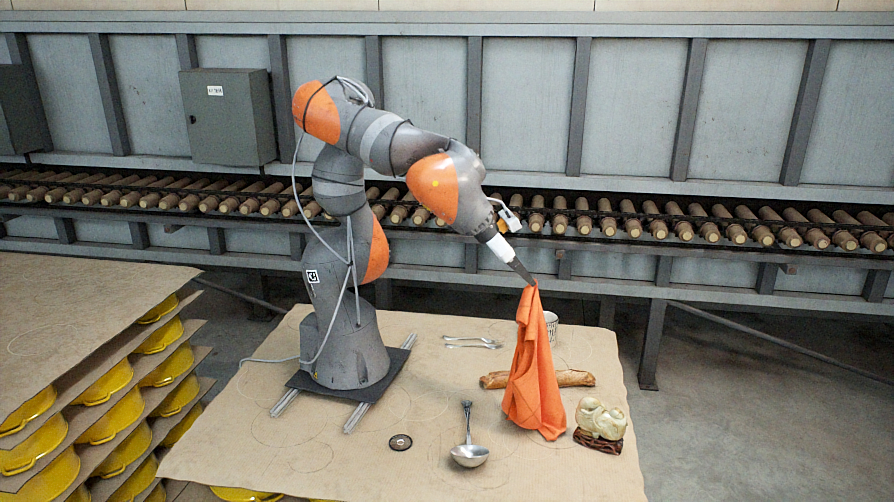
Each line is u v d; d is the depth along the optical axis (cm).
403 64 272.2
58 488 165.6
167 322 205.7
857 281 274.0
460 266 305.7
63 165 323.6
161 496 213.8
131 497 198.5
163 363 213.7
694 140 263.0
